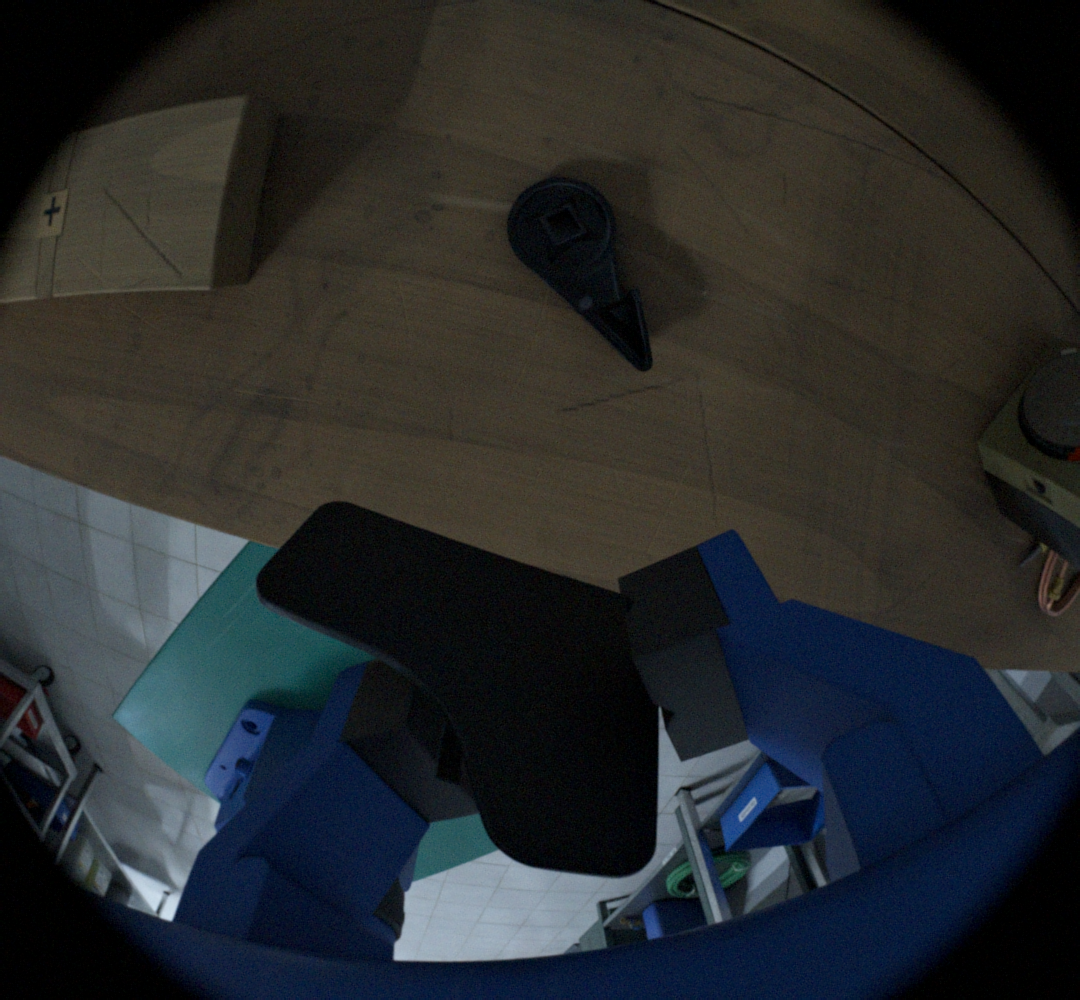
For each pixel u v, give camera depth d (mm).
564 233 112
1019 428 128
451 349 123
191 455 126
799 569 156
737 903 1635
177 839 1614
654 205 113
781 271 121
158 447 124
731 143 107
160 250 87
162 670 330
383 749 55
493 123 102
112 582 1111
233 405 122
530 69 97
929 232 116
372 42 89
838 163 109
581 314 117
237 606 312
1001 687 620
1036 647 200
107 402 116
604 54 96
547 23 91
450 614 68
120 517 1044
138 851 1699
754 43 95
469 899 1795
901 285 123
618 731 59
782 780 1203
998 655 194
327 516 76
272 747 315
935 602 171
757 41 94
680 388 131
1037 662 207
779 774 1226
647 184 111
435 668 60
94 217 80
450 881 1718
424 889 1744
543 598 76
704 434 137
